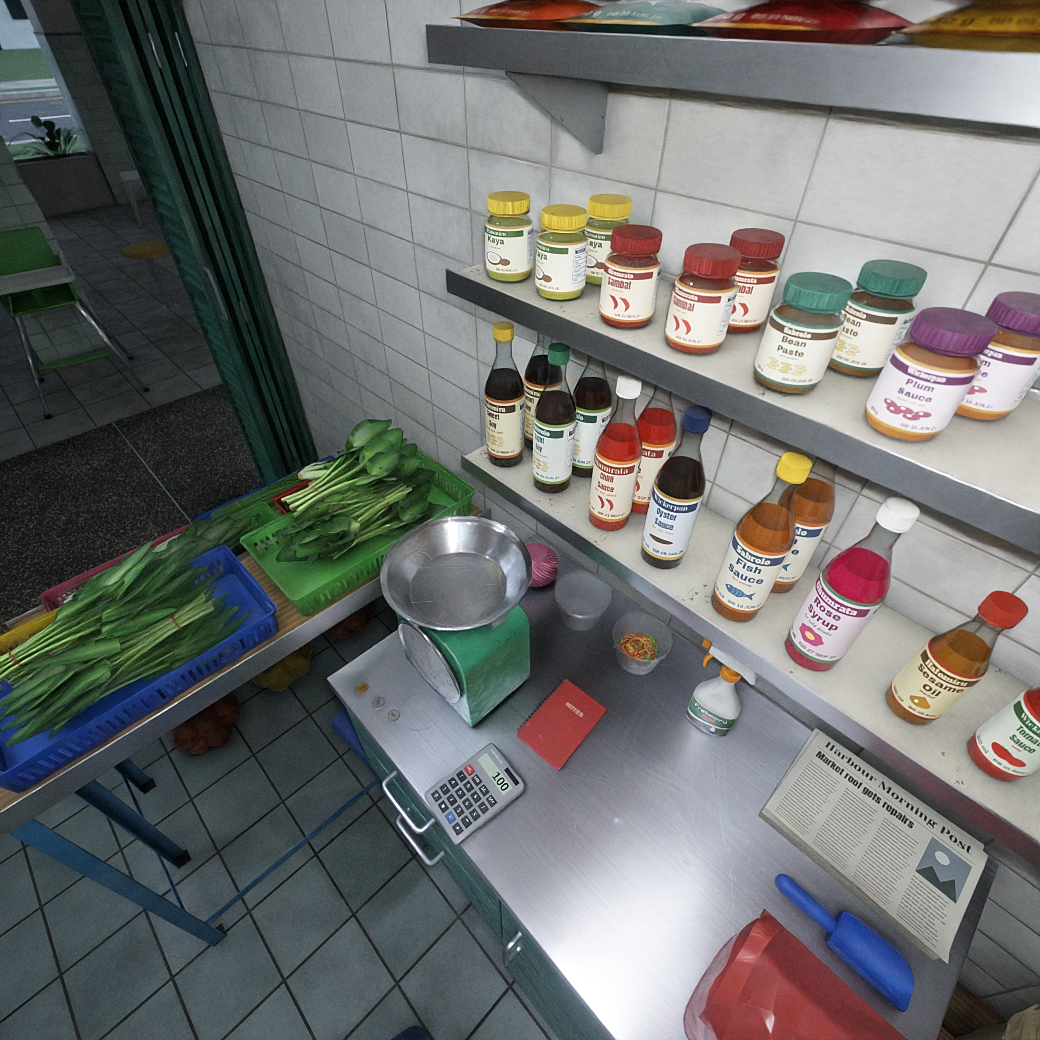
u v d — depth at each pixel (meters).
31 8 5.402
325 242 1.488
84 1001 1.364
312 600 1.099
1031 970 0.937
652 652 1.123
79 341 3.771
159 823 1.658
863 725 0.667
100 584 0.913
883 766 0.958
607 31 0.531
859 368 0.595
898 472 0.498
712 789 0.959
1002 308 0.495
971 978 1.050
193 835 1.634
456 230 1.092
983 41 0.359
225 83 1.469
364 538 1.232
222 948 1.440
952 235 0.562
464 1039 1.316
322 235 1.481
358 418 1.899
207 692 0.990
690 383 0.612
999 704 0.696
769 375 0.575
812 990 0.736
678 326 0.628
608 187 0.812
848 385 0.596
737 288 0.608
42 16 5.426
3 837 1.629
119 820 1.353
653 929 0.815
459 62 0.630
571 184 0.855
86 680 0.893
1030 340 0.518
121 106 1.724
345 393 1.877
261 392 2.175
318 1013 1.349
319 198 1.403
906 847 0.866
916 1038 0.730
